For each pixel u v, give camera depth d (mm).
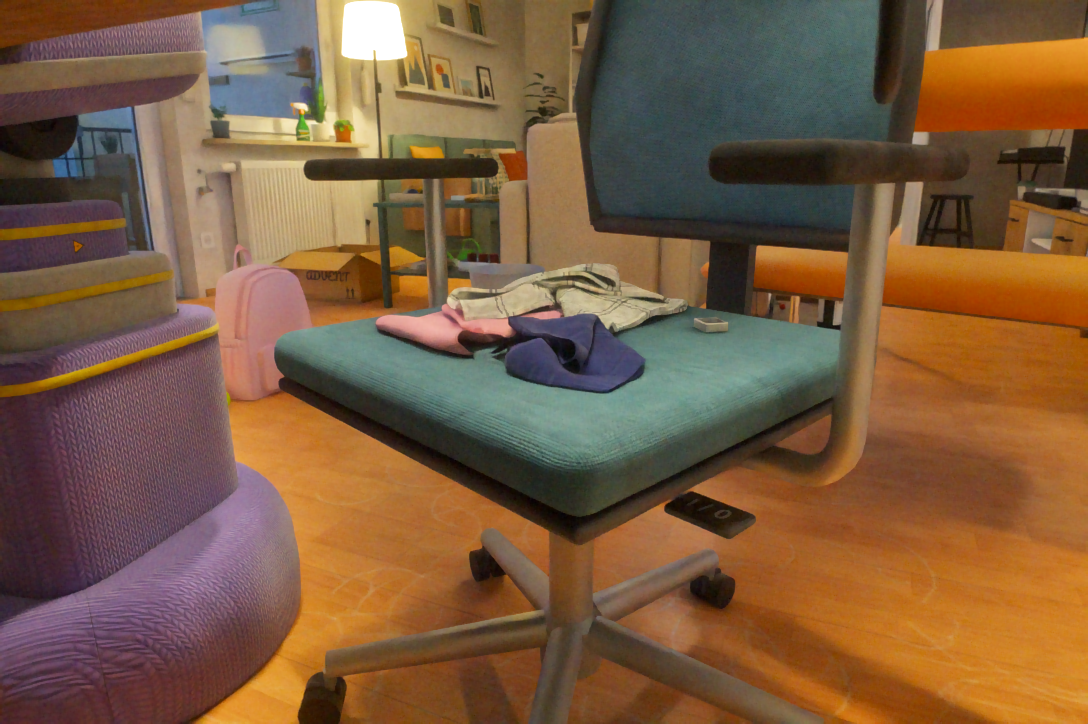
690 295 2409
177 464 906
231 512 963
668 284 2417
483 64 6054
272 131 4153
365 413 621
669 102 904
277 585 952
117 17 331
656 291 2462
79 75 692
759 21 819
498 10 6187
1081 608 1017
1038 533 1233
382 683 892
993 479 1452
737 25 841
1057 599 1041
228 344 1959
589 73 976
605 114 976
